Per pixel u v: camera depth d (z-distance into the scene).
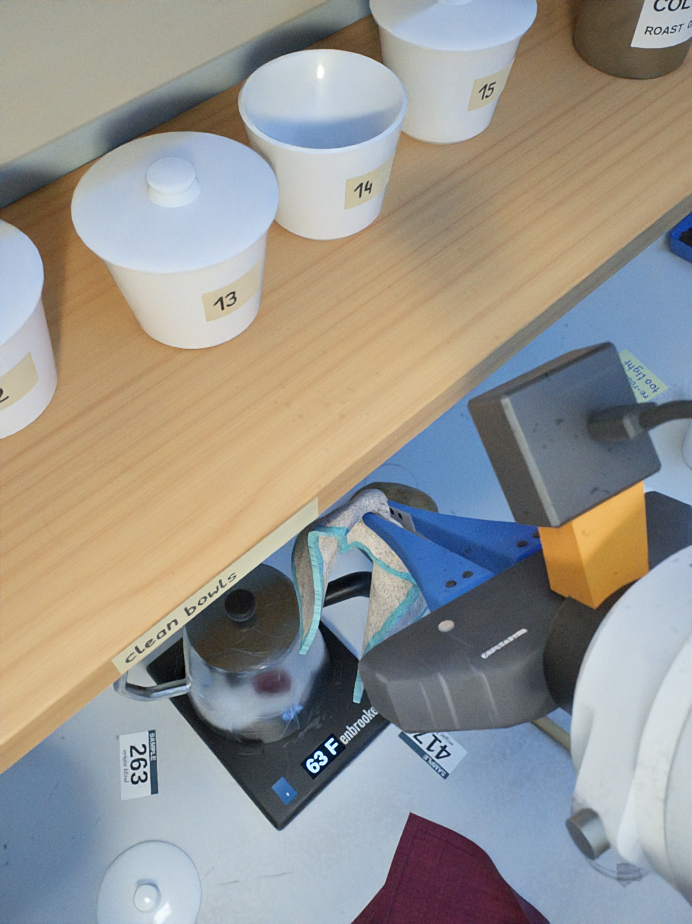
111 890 0.715
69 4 0.414
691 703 0.186
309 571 0.504
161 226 0.346
